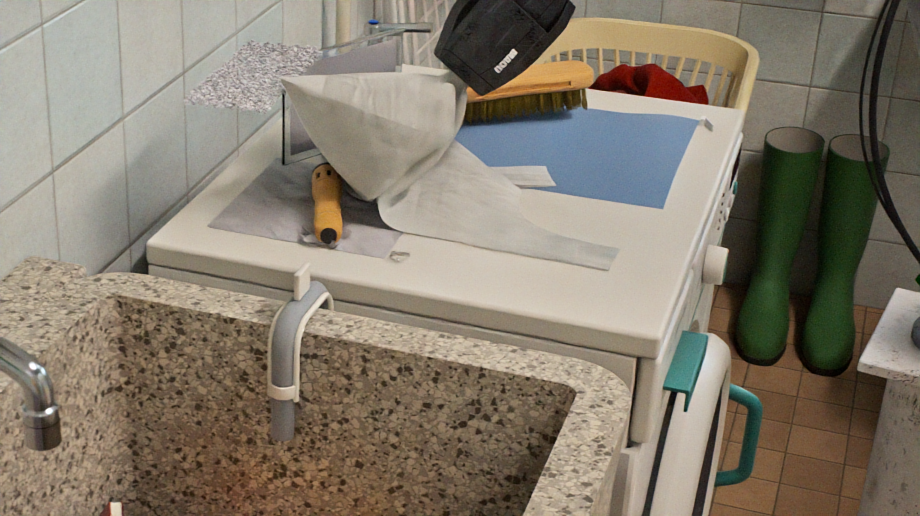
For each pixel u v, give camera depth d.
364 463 1.390
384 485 1.391
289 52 1.625
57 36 1.488
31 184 1.492
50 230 1.545
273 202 1.623
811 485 2.619
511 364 1.309
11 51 1.413
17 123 1.447
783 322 2.993
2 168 1.436
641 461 1.469
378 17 2.426
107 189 1.647
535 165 1.707
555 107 1.862
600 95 1.898
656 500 1.596
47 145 1.508
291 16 2.068
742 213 3.193
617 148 1.732
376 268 1.489
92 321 1.410
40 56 1.464
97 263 1.657
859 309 3.168
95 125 1.595
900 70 2.942
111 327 1.437
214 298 1.416
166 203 1.797
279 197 1.634
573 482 1.156
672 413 1.632
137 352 1.442
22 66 1.436
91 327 1.409
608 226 1.570
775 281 3.033
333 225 1.517
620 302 1.426
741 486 2.618
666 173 1.667
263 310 1.395
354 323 1.373
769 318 2.991
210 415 1.437
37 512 1.355
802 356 2.977
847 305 2.989
